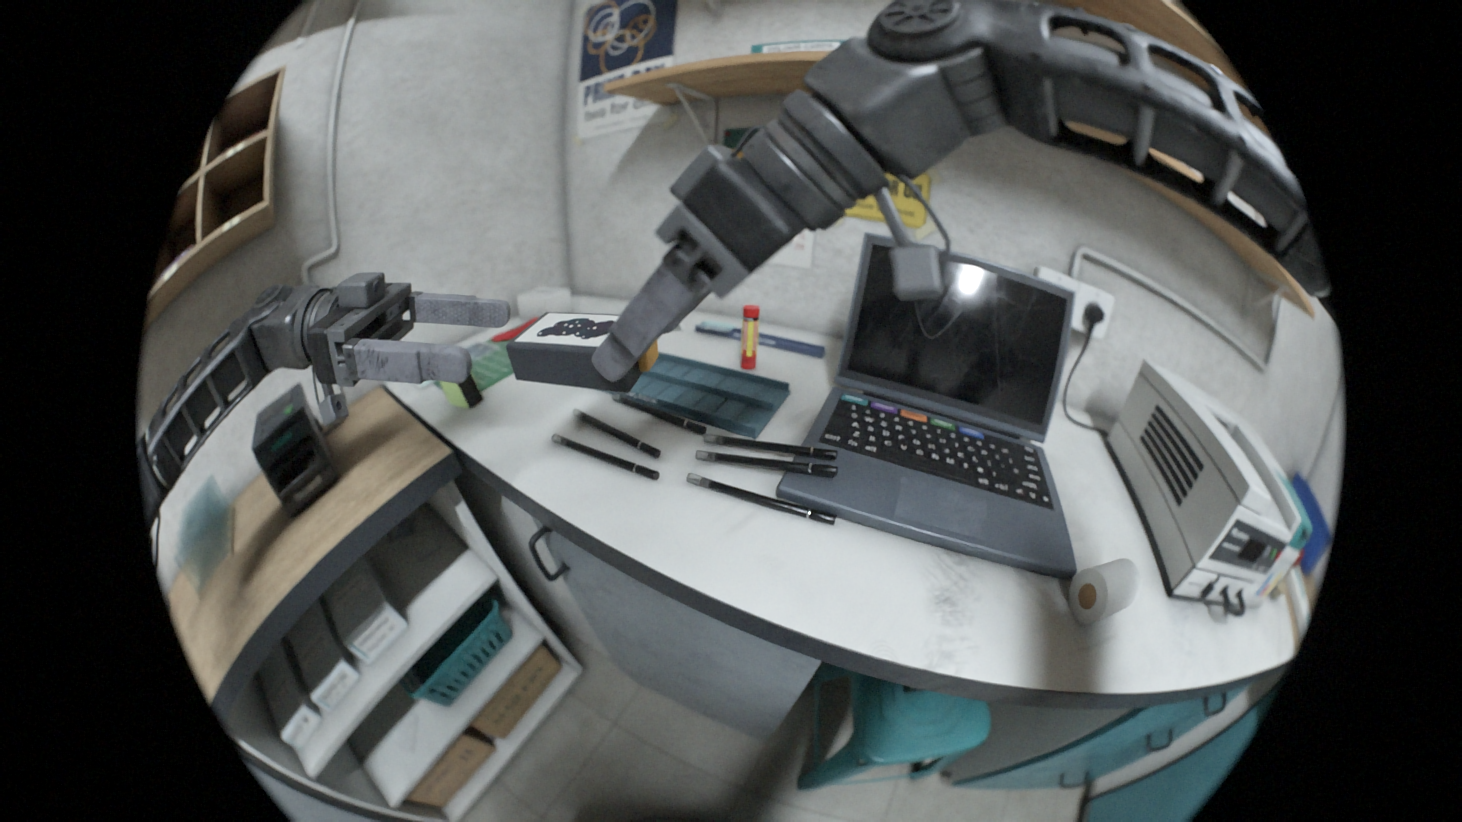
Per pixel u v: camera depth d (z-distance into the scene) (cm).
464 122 48.9
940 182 50.8
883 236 46.9
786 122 13.7
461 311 26.2
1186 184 5.1
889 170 14.9
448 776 39.5
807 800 61.7
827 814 57.5
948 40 8.0
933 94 10.2
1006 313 41.8
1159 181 6.3
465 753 46.4
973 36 7.3
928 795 57.3
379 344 17.1
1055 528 29.6
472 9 30.2
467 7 28.8
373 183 37.3
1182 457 23.7
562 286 95.9
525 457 39.6
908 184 14.8
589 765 66.2
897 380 49.2
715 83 47.8
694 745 75.9
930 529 30.9
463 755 45.7
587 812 53.5
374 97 26.3
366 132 29.6
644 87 47.8
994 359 43.5
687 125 63.2
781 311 77.1
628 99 63.4
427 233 54.0
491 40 40.7
